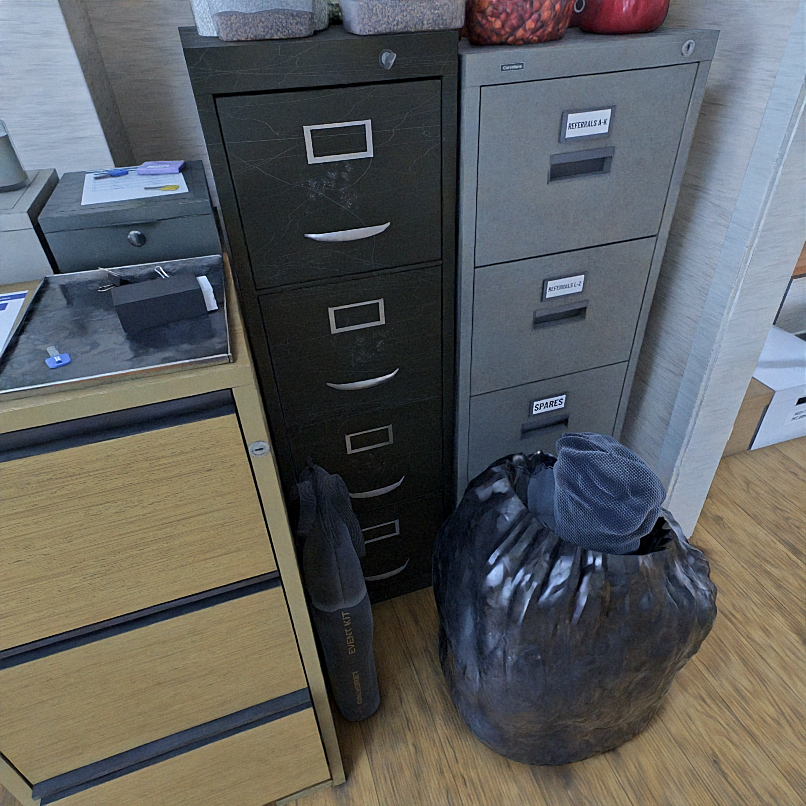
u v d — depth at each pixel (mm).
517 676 1046
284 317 1044
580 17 1222
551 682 1039
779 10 1043
